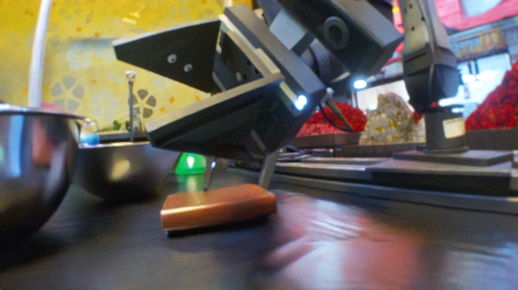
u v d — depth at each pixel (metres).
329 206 0.288
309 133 1.988
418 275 0.108
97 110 1.037
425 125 0.269
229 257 0.172
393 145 1.239
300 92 0.129
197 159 0.859
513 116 0.636
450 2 2.123
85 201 0.397
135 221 0.273
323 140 1.785
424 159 0.265
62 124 0.190
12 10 0.740
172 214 0.215
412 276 0.109
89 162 0.325
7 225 0.136
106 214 0.304
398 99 1.629
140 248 0.189
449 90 0.225
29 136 0.147
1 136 0.121
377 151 1.345
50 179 0.180
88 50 1.003
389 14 0.213
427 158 0.259
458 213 0.178
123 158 0.350
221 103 0.103
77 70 0.976
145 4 1.162
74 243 0.187
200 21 0.129
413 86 0.262
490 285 0.075
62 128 0.191
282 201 0.342
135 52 0.115
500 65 3.901
